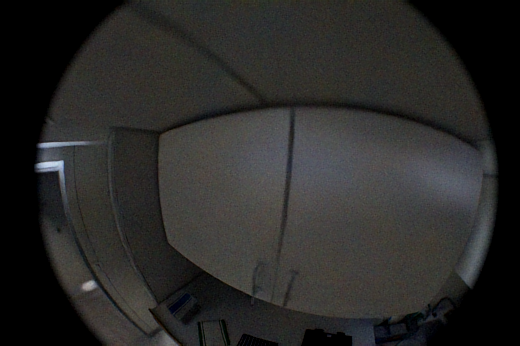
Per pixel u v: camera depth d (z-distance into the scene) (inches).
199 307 18.64
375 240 7.78
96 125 7.33
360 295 8.23
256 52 4.23
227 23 2.41
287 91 7.88
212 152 12.98
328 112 8.38
